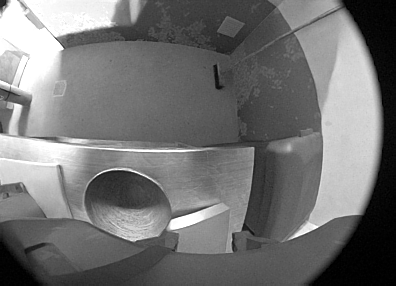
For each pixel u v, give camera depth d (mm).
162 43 1118
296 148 226
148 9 677
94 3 503
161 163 174
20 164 107
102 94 961
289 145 240
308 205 228
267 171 303
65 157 144
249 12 594
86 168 151
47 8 336
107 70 986
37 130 772
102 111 950
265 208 279
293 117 542
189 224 140
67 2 389
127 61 1031
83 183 147
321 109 342
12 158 107
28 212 79
